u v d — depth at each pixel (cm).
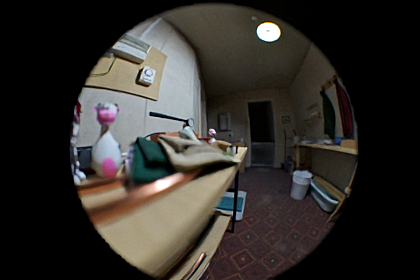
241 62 129.8
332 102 44.7
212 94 280.5
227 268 23.5
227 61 130.5
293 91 163.7
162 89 61.7
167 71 61.8
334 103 41.0
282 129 214.3
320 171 86.7
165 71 59.7
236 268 22.5
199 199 7.1
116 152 9.1
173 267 14.4
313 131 112.6
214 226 49.7
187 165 10.2
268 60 107.9
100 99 19.1
